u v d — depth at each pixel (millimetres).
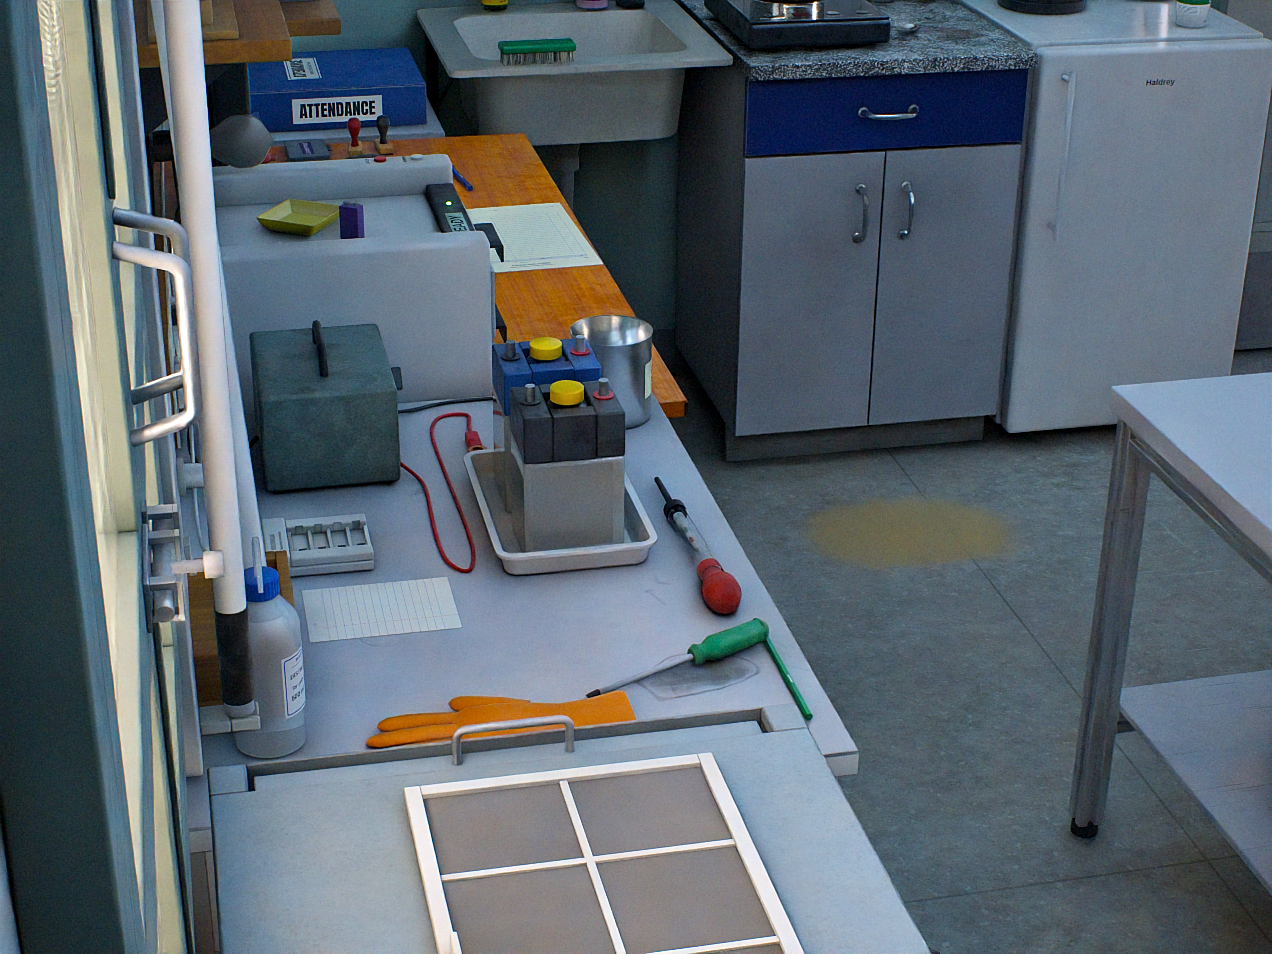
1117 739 3305
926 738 3302
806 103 3864
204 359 1576
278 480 2259
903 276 4065
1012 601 3711
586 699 1874
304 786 1567
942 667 3501
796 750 1621
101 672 615
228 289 2440
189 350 1004
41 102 562
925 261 4062
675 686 1922
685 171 4354
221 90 2766
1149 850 3035
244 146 2220
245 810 1538
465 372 2554
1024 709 3383
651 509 2252
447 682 1923
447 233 2507
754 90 3830
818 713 1883
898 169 3964
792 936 1397
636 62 3790
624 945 1392
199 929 1754
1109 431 4385
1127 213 4105
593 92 3882
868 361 4130
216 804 1544
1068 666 3508
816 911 1437
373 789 1565
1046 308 4157
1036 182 4031
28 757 573
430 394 2556
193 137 1500
